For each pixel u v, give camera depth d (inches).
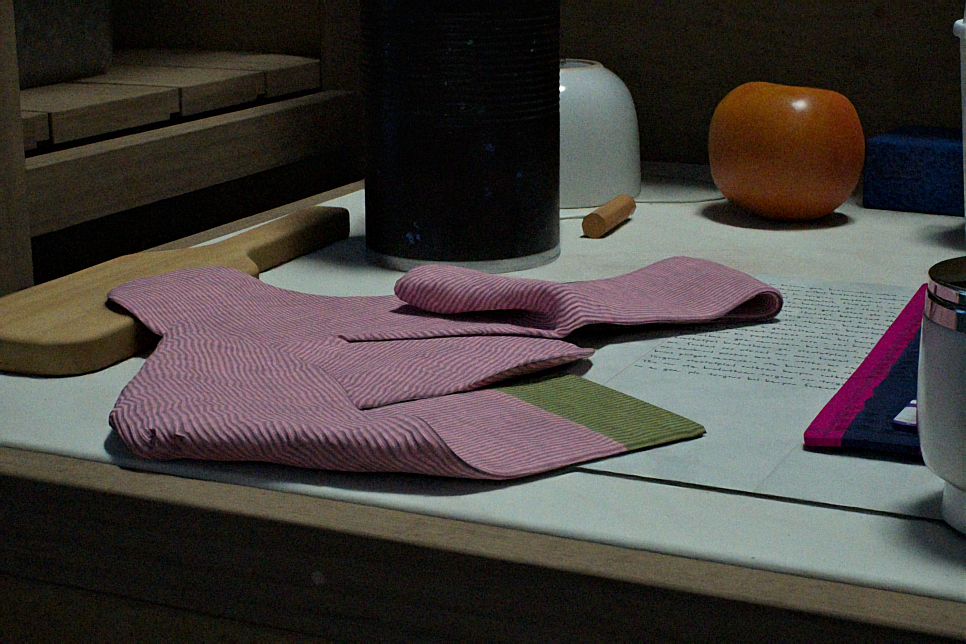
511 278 29.10
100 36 45.66
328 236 36.12
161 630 22.41
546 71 33.47
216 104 44.97
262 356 26.27
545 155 33.83
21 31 42.61
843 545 20.00
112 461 23.26
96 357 27.06
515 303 28.80
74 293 29.57
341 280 33.16
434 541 20.42
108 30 46.16
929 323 19.80
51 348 26.74
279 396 24.60
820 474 22.14
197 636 22.18
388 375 25.77
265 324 28.99
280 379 25.56
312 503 21.67
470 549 20.20
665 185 42.90
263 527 21.34
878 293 31.55
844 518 20.83
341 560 20.95
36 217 37.08
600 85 40.17
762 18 45.37
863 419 23.49
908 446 22.47
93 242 56.36
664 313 28.71
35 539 22.98
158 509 21.98
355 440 21.84
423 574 20.50
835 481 21.89
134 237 55.61
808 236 36.81
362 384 25.52
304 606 21.35
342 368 26.59
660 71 46.88
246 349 26.36
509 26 32.57
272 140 45.27
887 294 31.47
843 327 29.23
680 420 23.91
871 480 21.91
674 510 21.12
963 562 19.49
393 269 34.05
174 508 21.86
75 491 22.49
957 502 20.16
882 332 28.89
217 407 23.18
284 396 24.63
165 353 25.56
